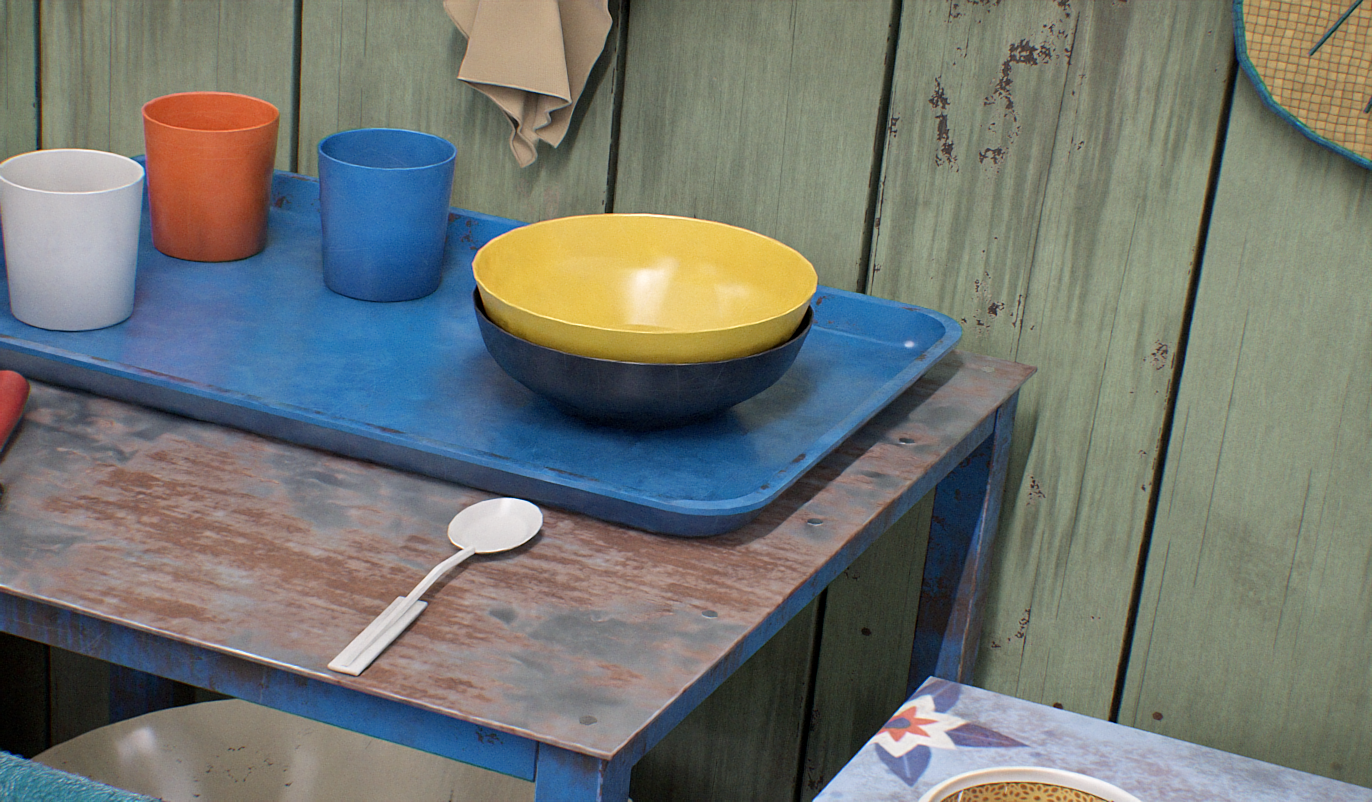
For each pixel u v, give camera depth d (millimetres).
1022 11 1627
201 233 1709
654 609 1366
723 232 1612
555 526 1439
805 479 1509
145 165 1806
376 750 1862
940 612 1719
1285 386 1653
